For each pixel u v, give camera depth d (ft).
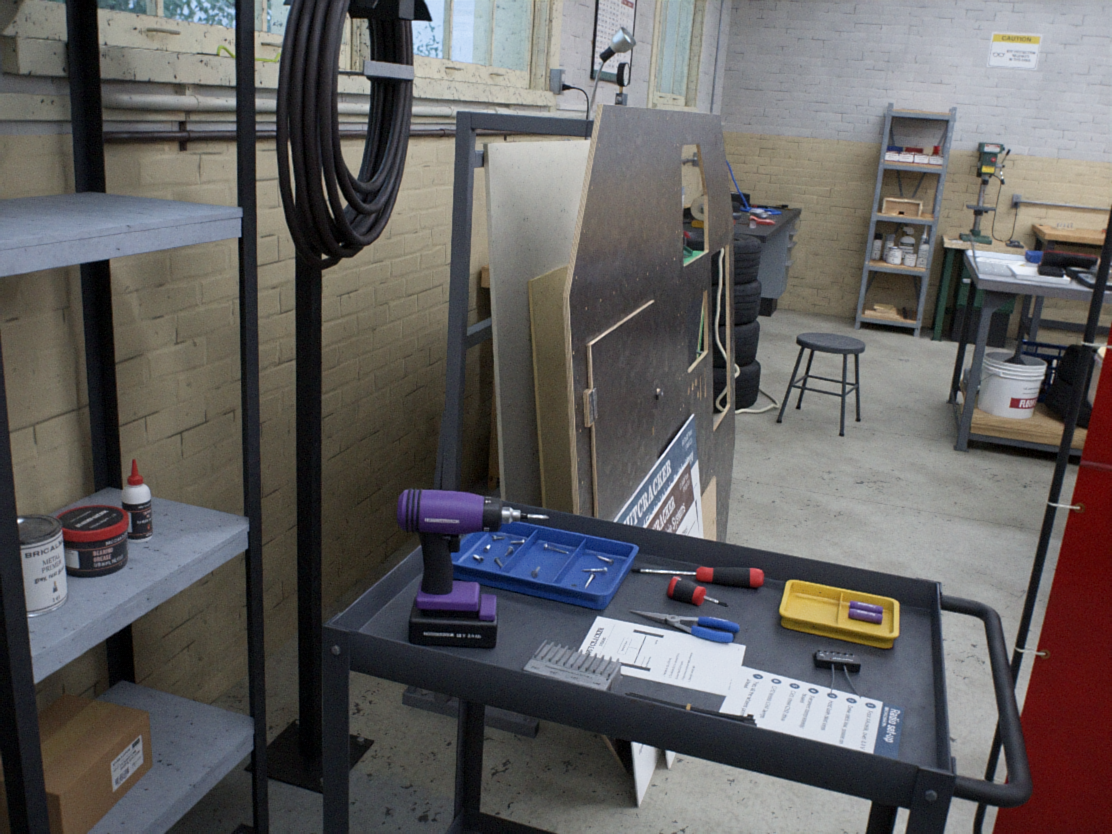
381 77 6.488
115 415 6.435
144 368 6.984
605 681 4.142
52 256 4.377
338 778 4.497
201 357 7.572
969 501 14.239
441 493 4.408
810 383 20.113
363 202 6.810
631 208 7.396
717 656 4.582
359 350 9.923
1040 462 16.181
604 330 6.815
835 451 16.029
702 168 10.031
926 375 21.452
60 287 6.140
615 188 6.967
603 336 6.687
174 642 7.779
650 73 19.124
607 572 5.317
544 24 13.469
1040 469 15.836
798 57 26.103
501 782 7.674
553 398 8.895
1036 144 24.851
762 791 7.769
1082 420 16.007
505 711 8.383
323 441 9.521
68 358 6.293
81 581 5.341
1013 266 16.421
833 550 12.290
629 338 7.336
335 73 5.542
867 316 25.631
